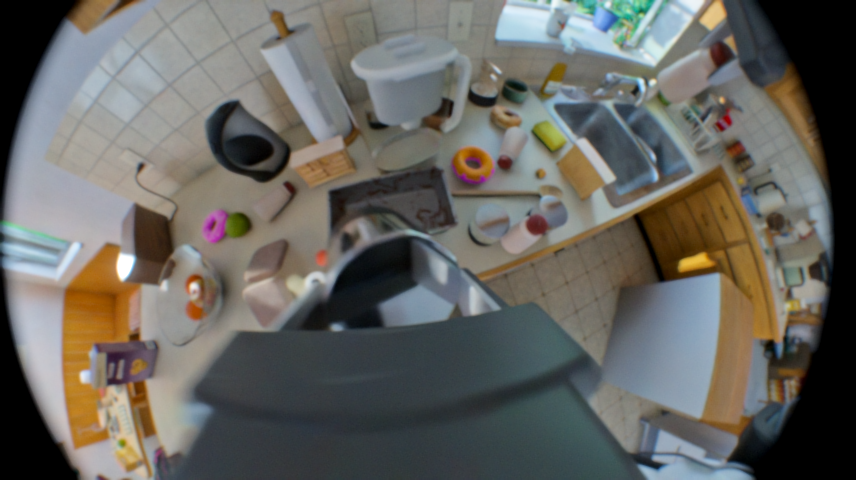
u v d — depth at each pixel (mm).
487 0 319
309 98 339
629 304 1027
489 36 422
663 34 355
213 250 425
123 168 295
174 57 195
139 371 255
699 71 85
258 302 326
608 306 1146
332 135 456
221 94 338
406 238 81
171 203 494
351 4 282
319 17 286
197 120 356
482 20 373
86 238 333
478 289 84
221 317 369
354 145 496
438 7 330
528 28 467
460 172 424
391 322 92
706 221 663
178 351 335
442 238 411
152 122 272
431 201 436
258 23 242
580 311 1157
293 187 436
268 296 326
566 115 609
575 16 589
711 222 627
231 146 335
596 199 427
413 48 213
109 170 260
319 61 291
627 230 1314
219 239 421
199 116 351
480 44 446
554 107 561
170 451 220
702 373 360
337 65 416
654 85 510
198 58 232
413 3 311
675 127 526
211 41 220
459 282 101
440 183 396
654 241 1121
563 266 1262
